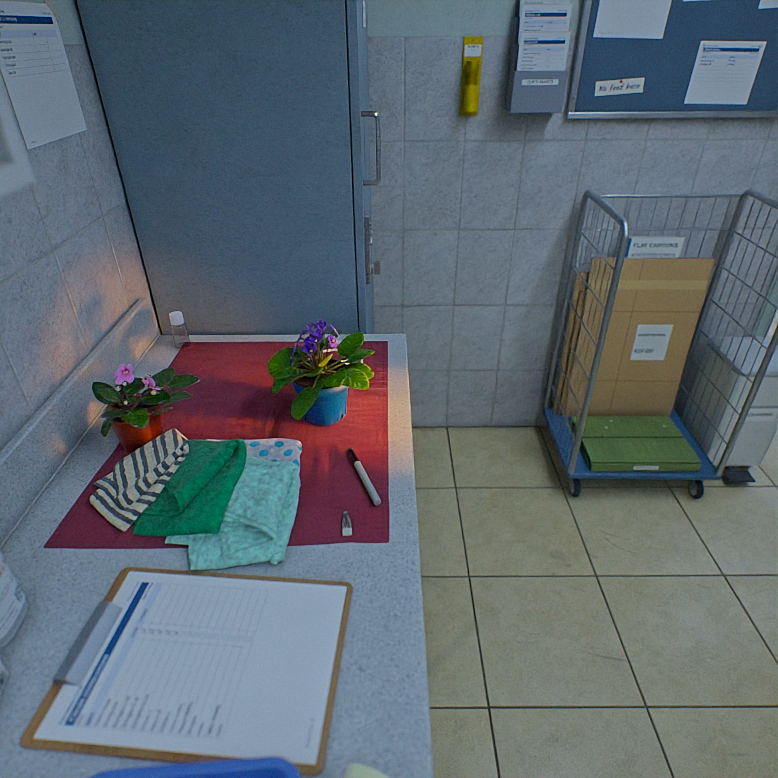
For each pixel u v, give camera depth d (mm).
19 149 417
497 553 1902
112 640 664
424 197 1953
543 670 1555
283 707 597
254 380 1162
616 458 2037
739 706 1473
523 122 1821
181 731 577
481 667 1565
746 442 2128
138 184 1207
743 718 1444
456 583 1801
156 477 848
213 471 811
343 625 680
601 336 1725
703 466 2064
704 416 2121
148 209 1236
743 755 1370
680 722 1436
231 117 1134
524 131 1837
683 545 1926
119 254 1199
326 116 1133
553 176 1914
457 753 1379
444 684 1524
